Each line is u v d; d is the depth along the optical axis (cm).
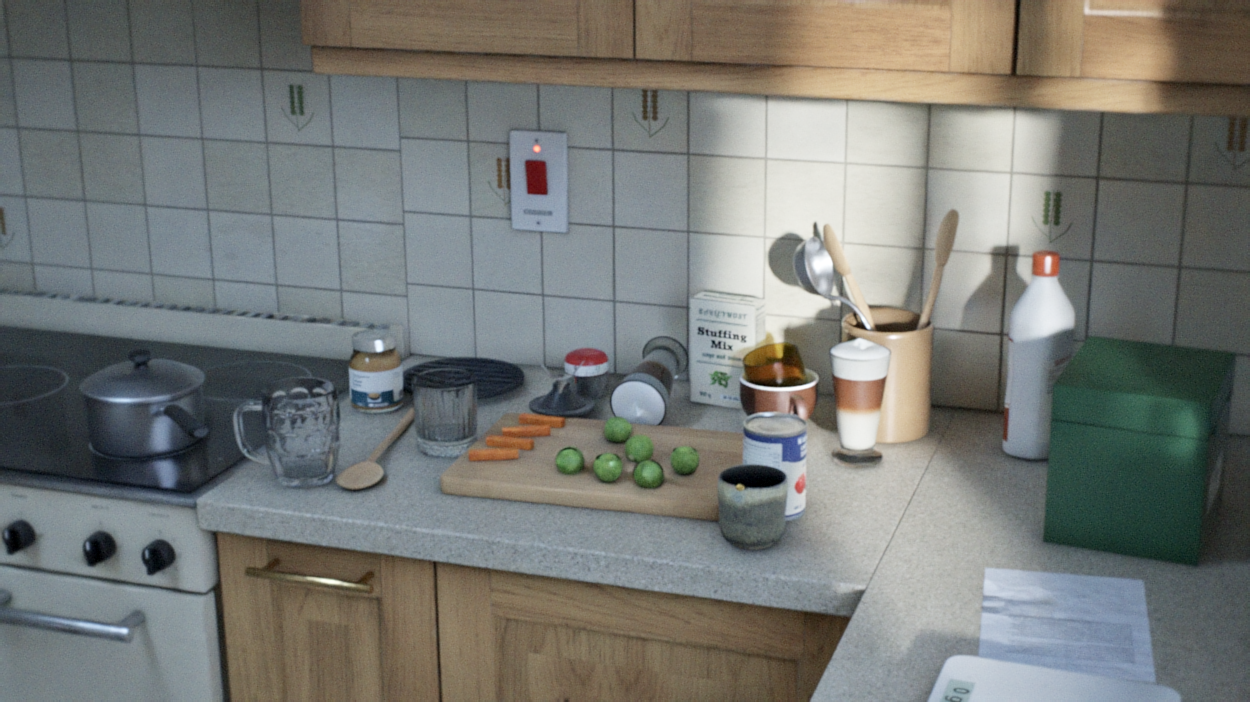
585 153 257.7
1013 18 202.7
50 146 286.4
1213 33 196.4
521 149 259.5
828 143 246.0
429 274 271.3
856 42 209.1
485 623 217.3
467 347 272.8
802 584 198.1
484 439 234.1
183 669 230.6
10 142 288.5
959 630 185.6
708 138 251.2
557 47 221.0
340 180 271.6
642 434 235.5
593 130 256.3
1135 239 236.5
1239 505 216.8
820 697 172.3
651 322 261.9
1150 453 198.7
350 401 255.7
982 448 235.9
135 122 280.1
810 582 197.7
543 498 218.4
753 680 208.1
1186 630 185.2
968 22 204.4
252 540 224.7
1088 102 204.9
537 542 207.8
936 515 214.6
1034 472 227.6
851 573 199.1
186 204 281.4
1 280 297.0
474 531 211.0
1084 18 200.3
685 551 205.1
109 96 280.2
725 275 256.2
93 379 236.6
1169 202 233.8
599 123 255.7
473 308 270.7
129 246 287.1
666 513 214.6
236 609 228.6
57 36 280.1
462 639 219.0
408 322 275.0
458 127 262.8
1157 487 199.4
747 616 205.7
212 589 230.9
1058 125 235.5
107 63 278.6
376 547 214.5
